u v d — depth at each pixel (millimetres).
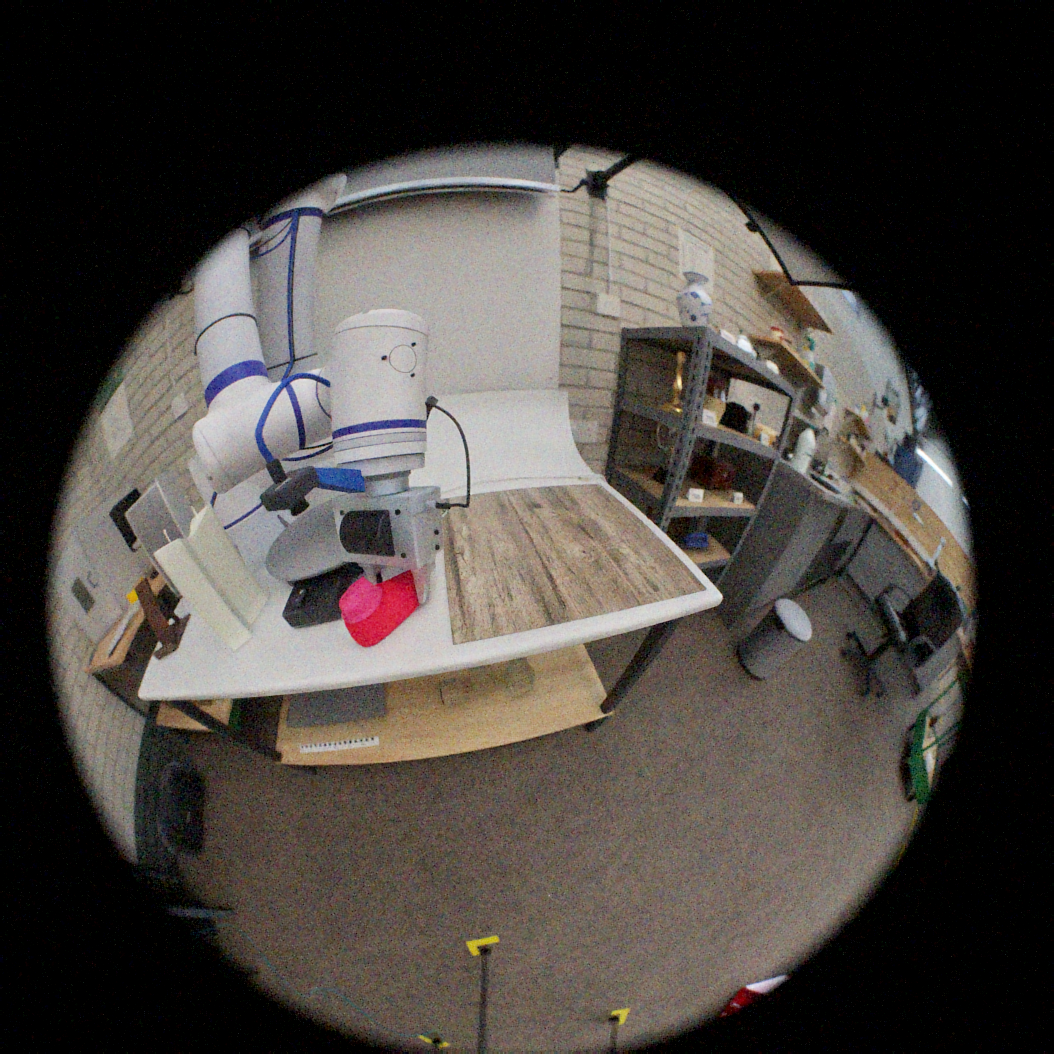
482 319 520
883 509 860
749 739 798
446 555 402
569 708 776
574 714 762
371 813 694
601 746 878
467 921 450
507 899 515
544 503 515
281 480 136
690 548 1064
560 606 329
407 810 719
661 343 611
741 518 1004
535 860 613
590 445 934
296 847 531
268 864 432
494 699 802
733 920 270
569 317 548
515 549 409
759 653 930
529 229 263
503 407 657
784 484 705
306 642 295
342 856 558
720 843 538
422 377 192
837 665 929
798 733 744
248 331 95
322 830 611
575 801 748
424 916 449
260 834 514
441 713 768
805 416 807
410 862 589
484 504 515
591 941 374
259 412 153
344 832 625
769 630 869
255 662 268
